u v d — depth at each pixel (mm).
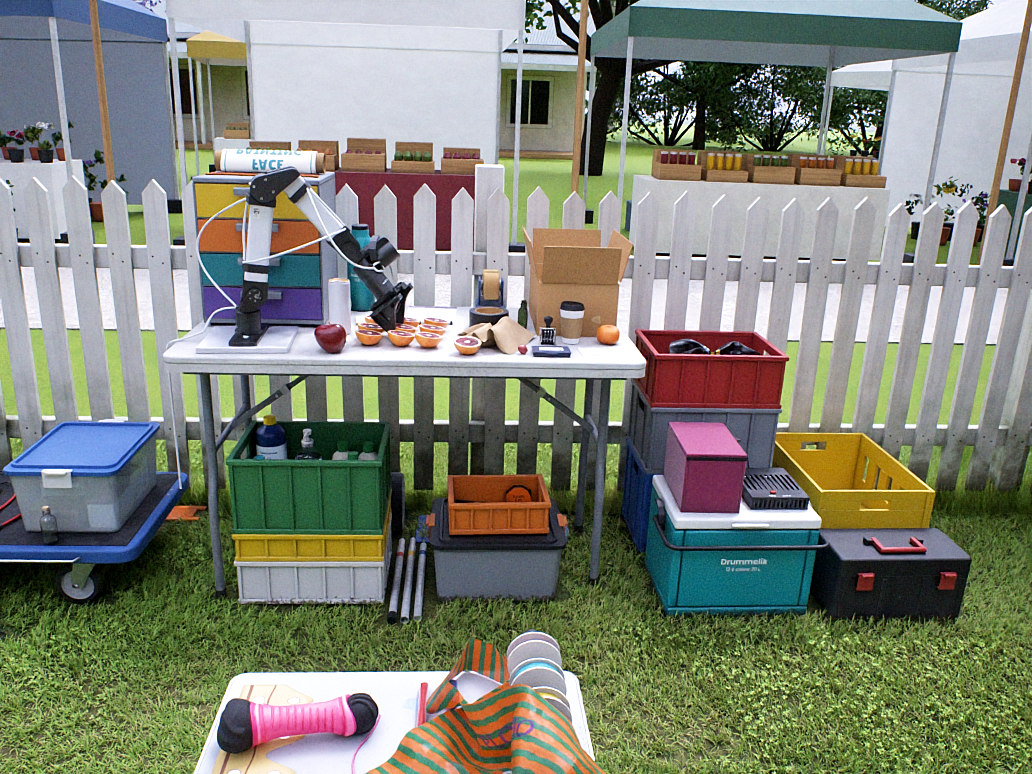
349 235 2135
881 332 2844
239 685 1046
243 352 2075
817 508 2454
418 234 2646
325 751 944
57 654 2067
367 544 2267
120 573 2424
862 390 2908
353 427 2454
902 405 2935
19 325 2659
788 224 2707
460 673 1085
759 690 1984
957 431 2981
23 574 2385
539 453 3360
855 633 2251
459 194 2615
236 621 2232
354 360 2063
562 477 2943
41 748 1763
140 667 2019
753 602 2314
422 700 1015
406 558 2578
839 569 2279
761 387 2492
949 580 2289
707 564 2266
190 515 2776
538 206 2641
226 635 2151
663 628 2257
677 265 2728
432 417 2843
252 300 2108
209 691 1961
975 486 3054
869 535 2400
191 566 2457
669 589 2286
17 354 2688
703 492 2236
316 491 2209
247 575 2274
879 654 2184
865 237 2736
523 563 2320
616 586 2419
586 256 2244
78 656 2055
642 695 1997
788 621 2293
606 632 2214
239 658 2067
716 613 2318
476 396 2889
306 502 2217
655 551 2439
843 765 1782
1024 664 2142
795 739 1856
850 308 2810
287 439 2455
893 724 1928
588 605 2341
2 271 2602
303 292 2296
